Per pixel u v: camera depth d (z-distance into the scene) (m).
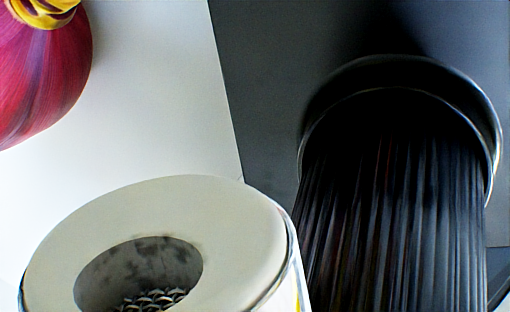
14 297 0.764
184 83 0.579
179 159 0.605
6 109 0.546
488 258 0.315
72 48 0.549
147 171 0.626
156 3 0.568
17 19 0.526
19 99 0.544
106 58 0.608
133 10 0.580
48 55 0.538
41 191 0.694
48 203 0.695
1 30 0.525
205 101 0.576
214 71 0.563
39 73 0.541
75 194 0.674
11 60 0.530
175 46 0.572
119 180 0.644
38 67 0.538
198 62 0.567
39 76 0.542
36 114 0.556
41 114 0.558
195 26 0.558
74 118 0.645
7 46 0.528
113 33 0.596
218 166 0.589
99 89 0.622
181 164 0.606
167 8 0.565
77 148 0.655
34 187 0.697
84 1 0.600
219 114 0.573
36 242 0.720
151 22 0.576
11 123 0.556
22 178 0.701
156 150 0.614
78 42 0.553
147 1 0.571
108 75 0.612
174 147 0.604
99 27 0.601
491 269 0.309
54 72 0.544
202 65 0.566
